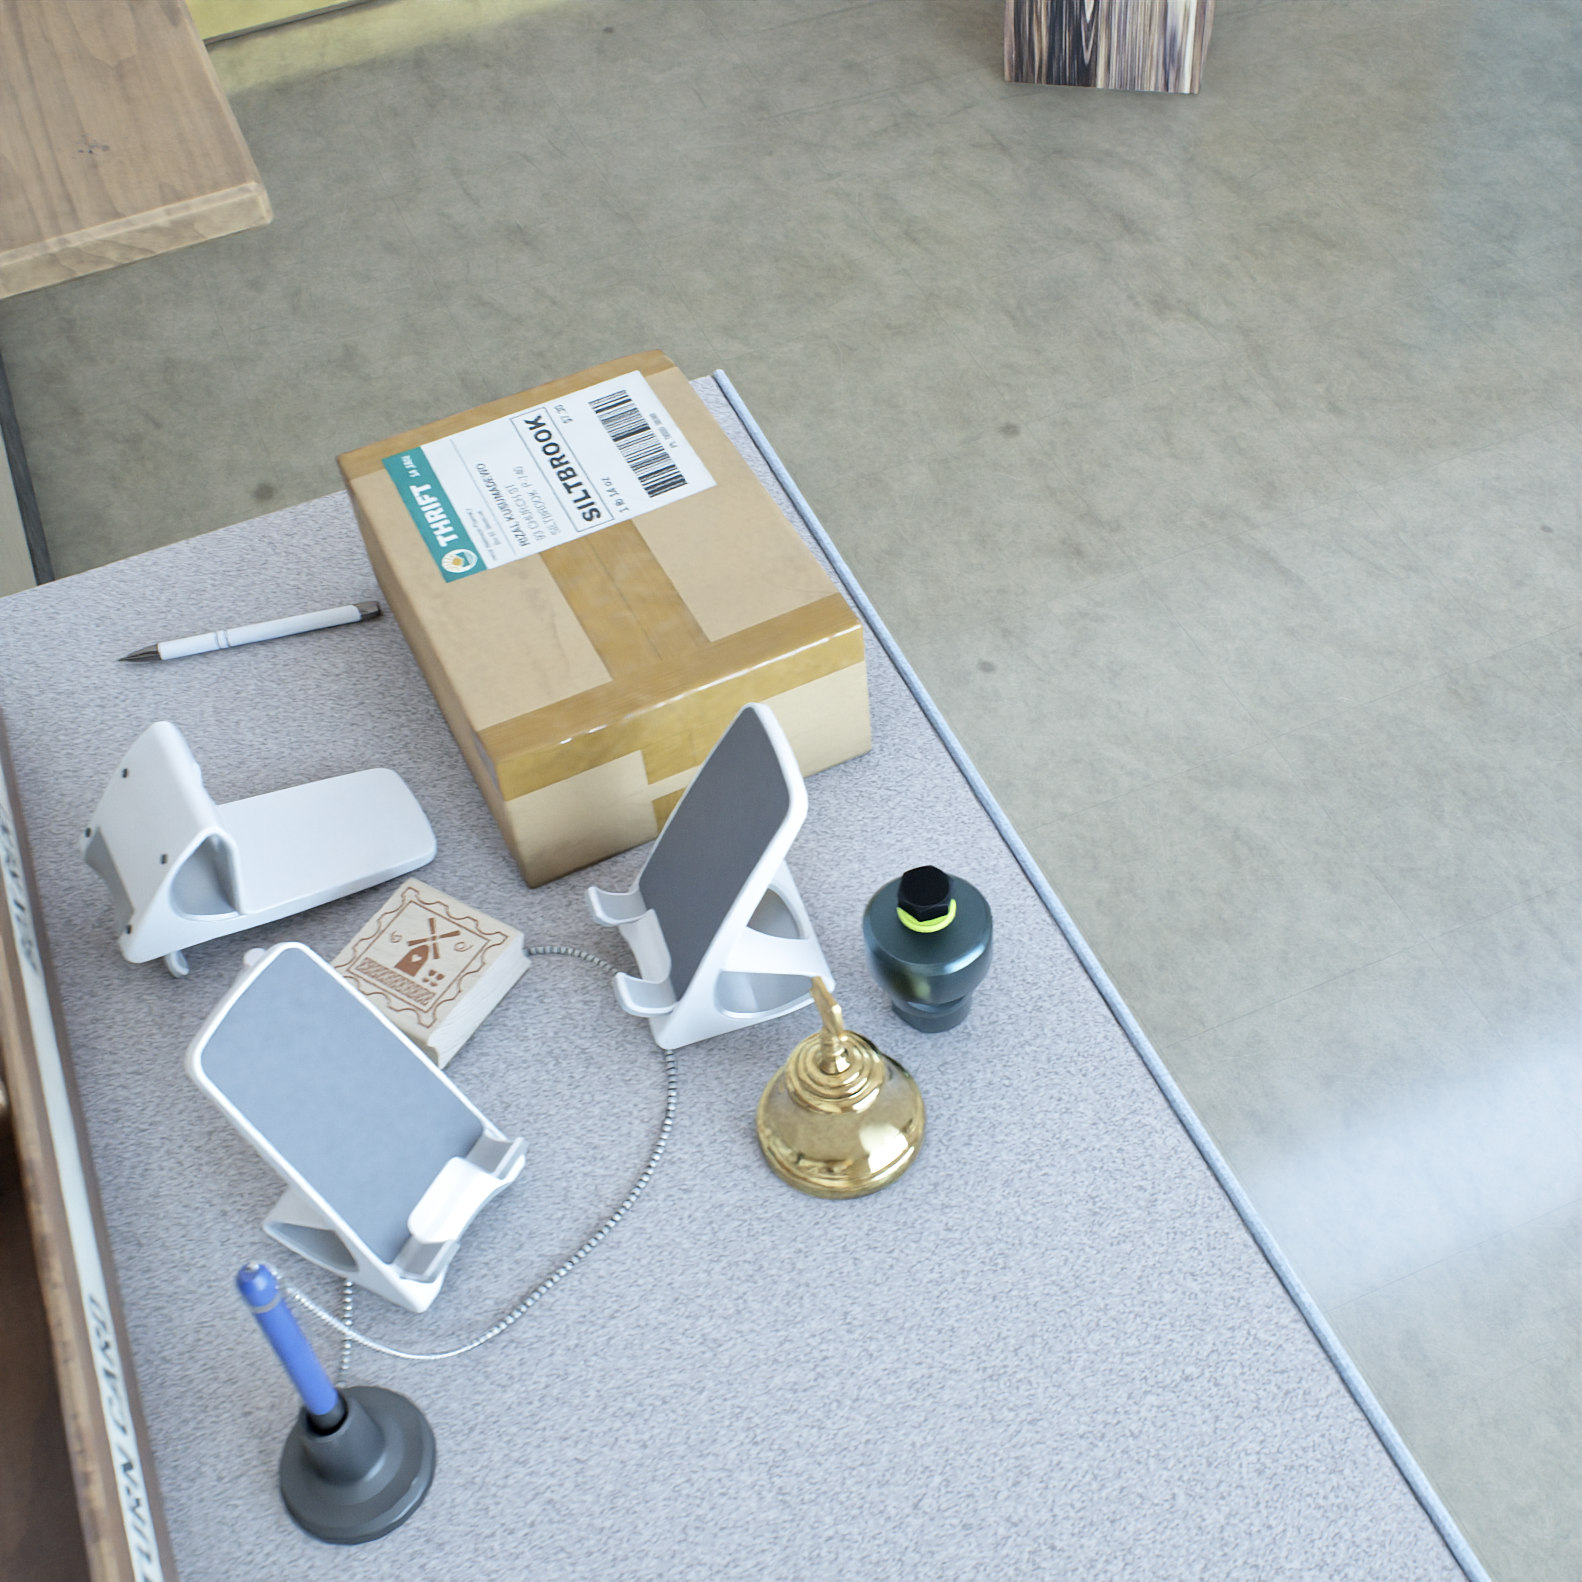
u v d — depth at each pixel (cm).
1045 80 310.4
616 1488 75.0
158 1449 77.1
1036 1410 75.8
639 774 91.1
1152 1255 79.6
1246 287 274.7
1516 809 213.5
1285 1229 184.0
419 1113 79.5
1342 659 229.1
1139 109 304.8
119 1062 88.9
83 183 118.6
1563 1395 172.3
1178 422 257.6
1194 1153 82.4
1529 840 210.8
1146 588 238.6
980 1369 77.0
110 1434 71.4
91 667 105.1
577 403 102.4
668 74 320.4
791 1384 77.1
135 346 283.1
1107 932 206.8
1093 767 221.2
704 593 92.8
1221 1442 74.5
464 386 272.3
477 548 95.9
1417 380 259.7
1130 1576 71.6
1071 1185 81.8
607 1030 88.2
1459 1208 184.2
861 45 322.1
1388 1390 173.6
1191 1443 74.6
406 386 273.1
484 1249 81.7
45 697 103.9
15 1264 79.3
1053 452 255.5
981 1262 79.9
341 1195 76.7
